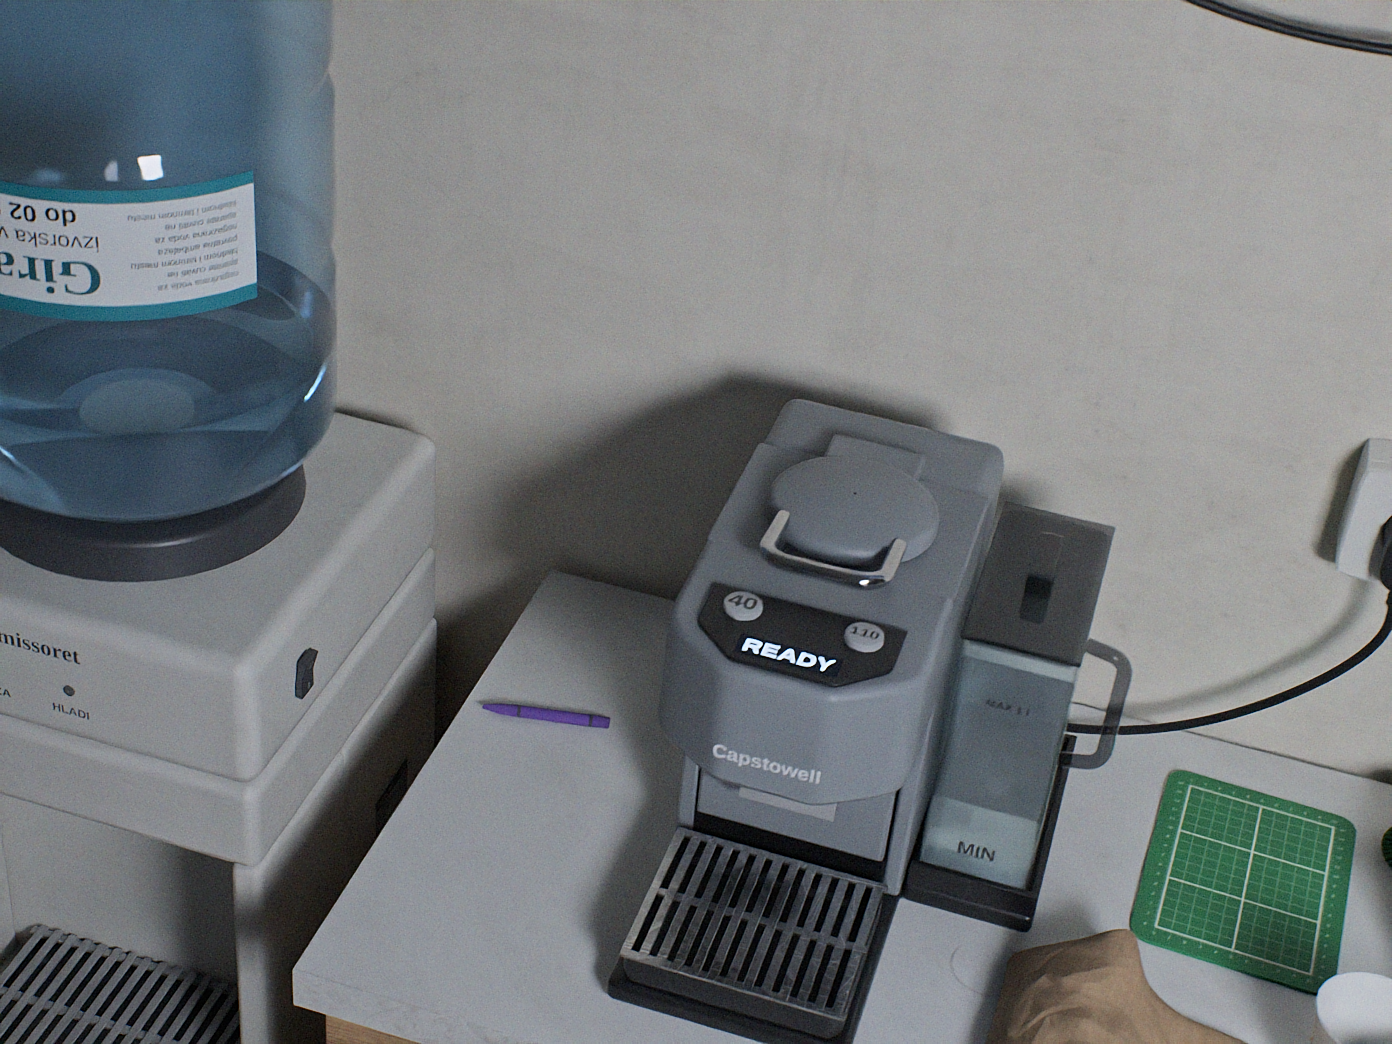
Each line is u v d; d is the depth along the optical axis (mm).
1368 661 1471
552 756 1448
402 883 1335
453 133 1469
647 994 1249
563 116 1437
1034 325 1413
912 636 1167
